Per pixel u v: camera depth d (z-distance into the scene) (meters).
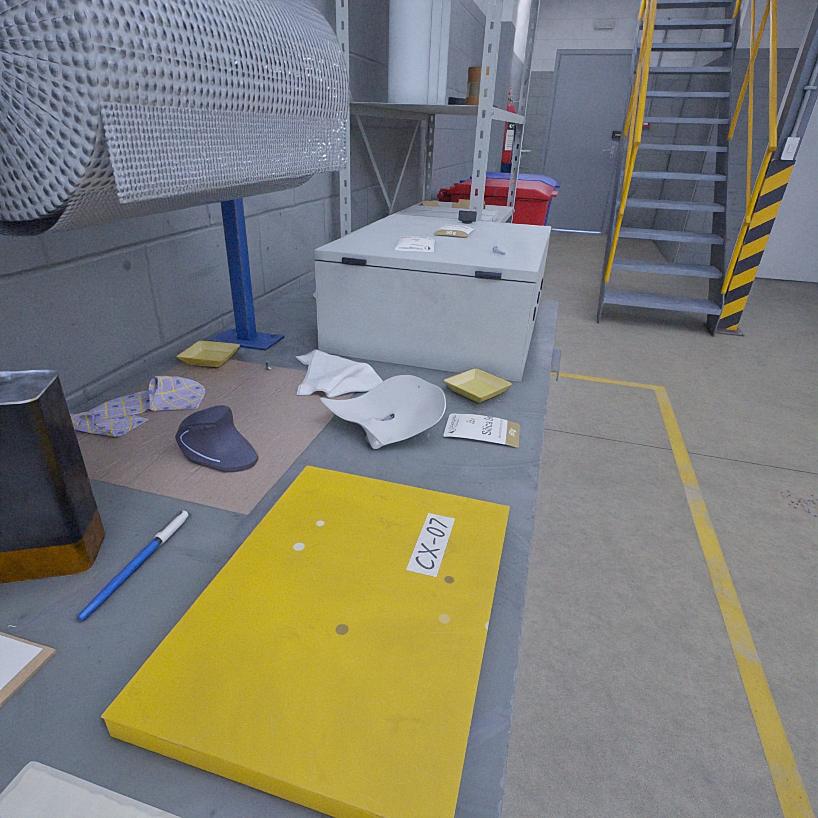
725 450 2.331
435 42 1.644
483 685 0.436
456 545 0.546
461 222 1.307
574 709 1.260
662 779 1.132
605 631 1.459
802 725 1.249
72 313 0.849
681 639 1.446
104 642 0.460
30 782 0.363
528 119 6.977
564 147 7.017
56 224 0.798
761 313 4.193
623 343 3.485
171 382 0.864
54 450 0.470
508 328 0.929
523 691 1.295
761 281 5.140
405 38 1.504
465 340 0.961
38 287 0.787
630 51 6.381
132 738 0.381
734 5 4.645
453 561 0.526
